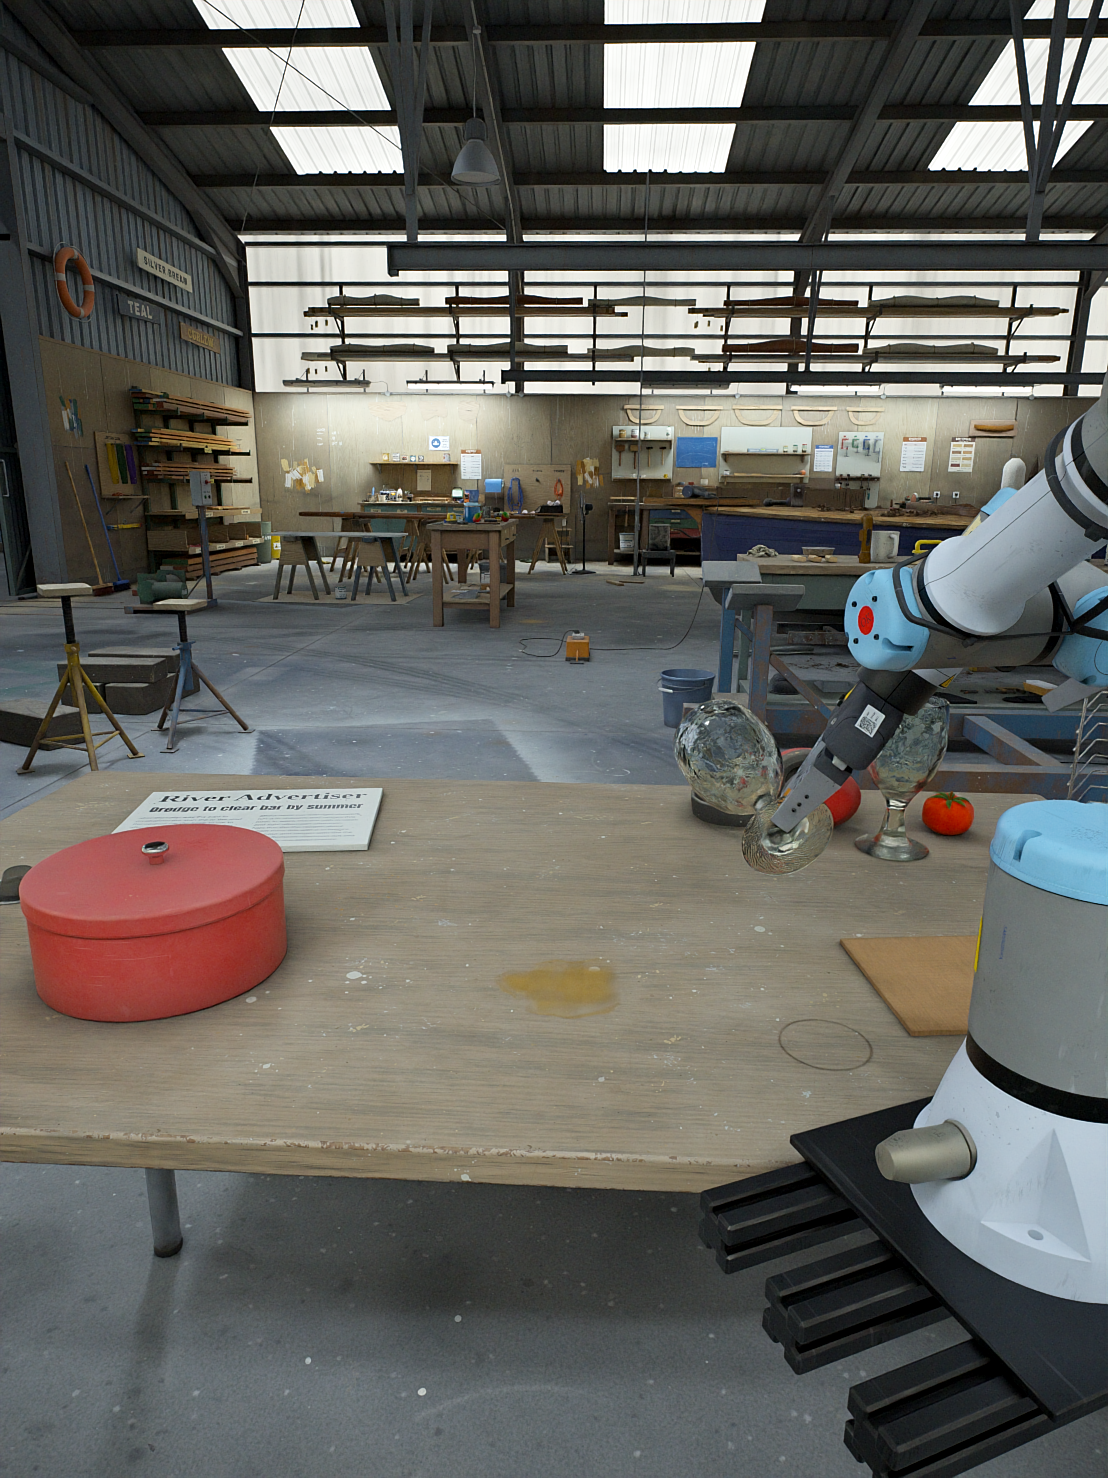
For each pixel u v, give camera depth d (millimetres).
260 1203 1546
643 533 13825
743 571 3713
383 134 11210
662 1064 668
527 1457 1147
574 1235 1487
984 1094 459
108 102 10163
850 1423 399
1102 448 422
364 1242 1469
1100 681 595
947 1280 442
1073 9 8936
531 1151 580
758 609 2931
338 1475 1124
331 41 9357
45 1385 1232
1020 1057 440
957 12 8971
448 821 1144
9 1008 730
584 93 10337
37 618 8035
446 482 14440
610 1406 1211
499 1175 583
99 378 9949
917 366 13889
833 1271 454
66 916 690
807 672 6021
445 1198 1561
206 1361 1268
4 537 9078
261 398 14259
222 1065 661
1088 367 13783
